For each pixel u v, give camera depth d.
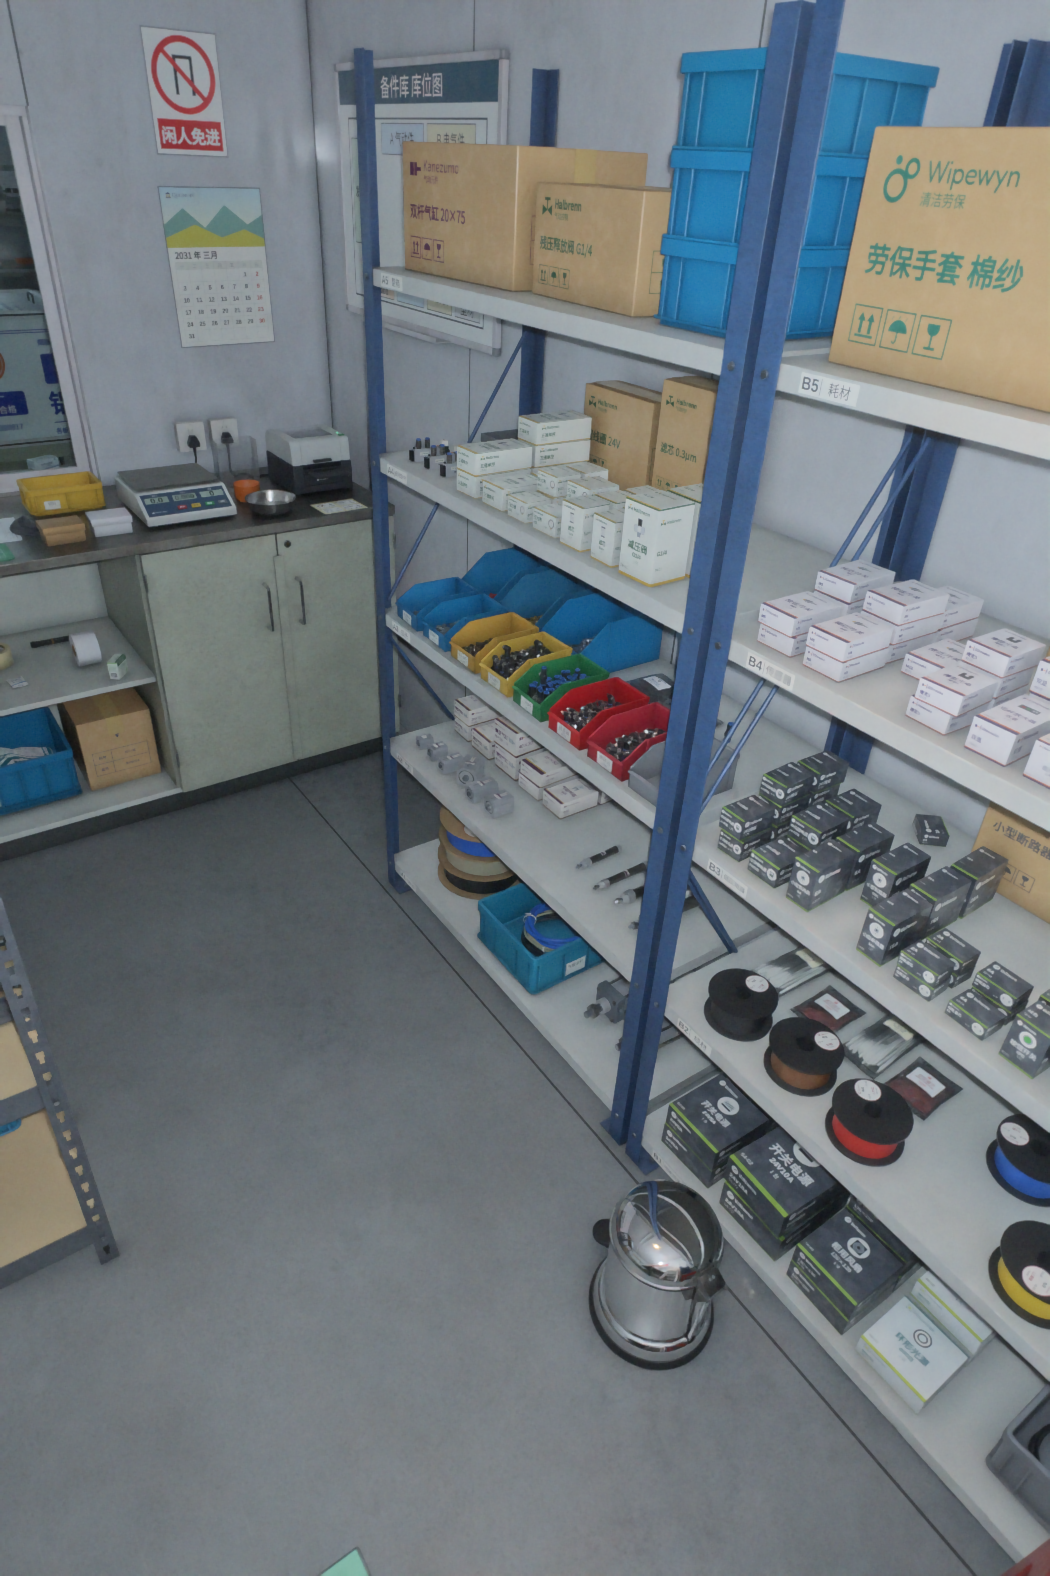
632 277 1.482
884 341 1.154
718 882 2.153
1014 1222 1.480
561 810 2.317
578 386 2.220
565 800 2.322
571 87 1.974
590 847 2.242
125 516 2.642
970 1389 1.652
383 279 1.940
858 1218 1.805
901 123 1.304
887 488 1.635
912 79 1.270
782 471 1.807
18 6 2.383
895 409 1.096
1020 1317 1.355
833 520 1.744
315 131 2.882
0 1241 1.773
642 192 1.417
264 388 3.162
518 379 2.401
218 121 2.735
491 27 2.121
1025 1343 1.331
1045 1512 1.476
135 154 2.662
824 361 1.233
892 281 1.124
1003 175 0.990
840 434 1.681
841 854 1.486
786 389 1.212
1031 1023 1.211
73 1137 1.674
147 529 2.704
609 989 2.310
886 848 1.543
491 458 1.921
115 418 2.951
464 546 2.847
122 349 2.872
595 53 1.896
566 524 1.711
